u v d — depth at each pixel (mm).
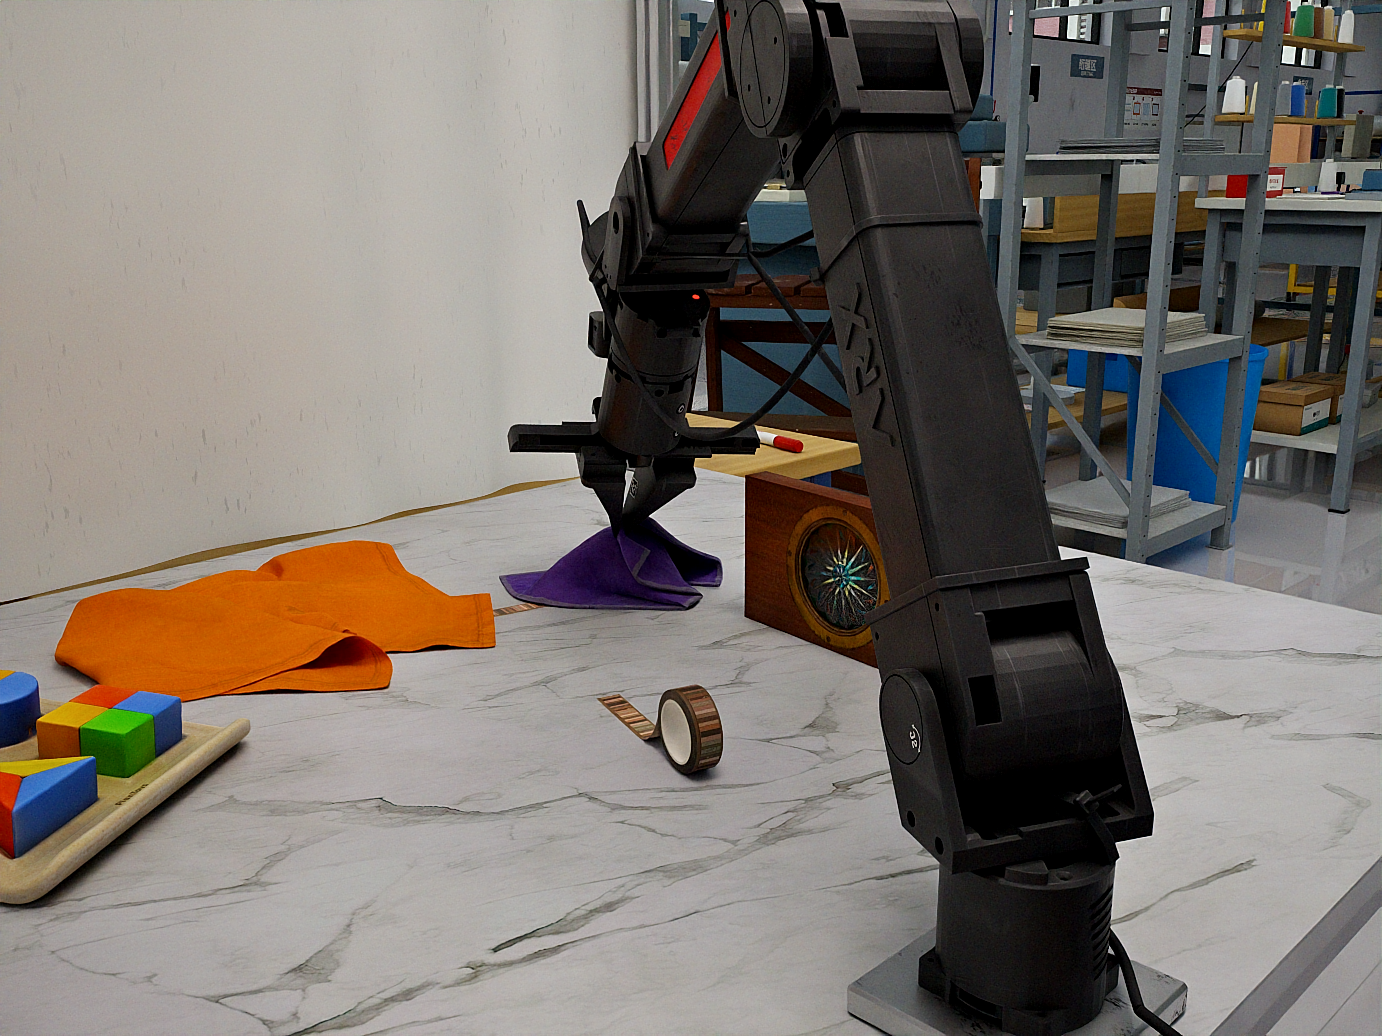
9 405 940
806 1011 492
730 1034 480
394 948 533
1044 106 11882
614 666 830
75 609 860
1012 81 3204
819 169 523
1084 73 12240
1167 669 820
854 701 774
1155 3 2934
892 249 490
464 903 565
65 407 972
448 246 1177
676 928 546
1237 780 673
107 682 785
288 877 587
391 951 531
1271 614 918
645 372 821
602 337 902
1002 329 495
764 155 671
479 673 820
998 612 463
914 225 496
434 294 1176
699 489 1278
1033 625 471
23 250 931
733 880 582
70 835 606
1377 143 17624
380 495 1177
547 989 506
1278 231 3933
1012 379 490
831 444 1902
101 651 820
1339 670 817
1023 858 449
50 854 589
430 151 1145
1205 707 763
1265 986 514
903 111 504
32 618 924
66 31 930
